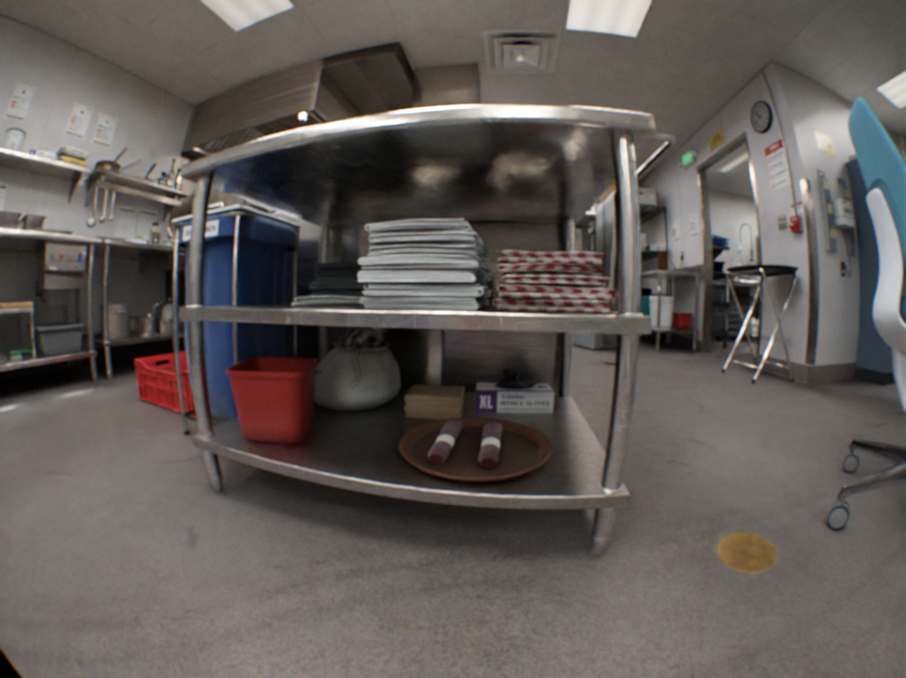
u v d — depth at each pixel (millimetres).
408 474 648
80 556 260
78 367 1507
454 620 426
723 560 461
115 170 1580
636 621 377
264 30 1712
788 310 1904
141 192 1904
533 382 1099
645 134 509
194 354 671
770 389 1641
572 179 793
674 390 1850
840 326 1559
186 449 887
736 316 4387
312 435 804
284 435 721
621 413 553
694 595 397
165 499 590
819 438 851
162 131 2150
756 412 1292
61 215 1264
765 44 1356
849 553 281
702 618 336
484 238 1317
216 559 461
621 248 550
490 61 2431
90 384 1248
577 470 659
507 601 471
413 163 726
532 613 437
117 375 1547
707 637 290
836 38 819
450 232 630
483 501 579
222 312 634
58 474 441
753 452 905
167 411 1175
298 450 707
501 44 2184
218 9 1317
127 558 342
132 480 607
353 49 2181
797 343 1784
